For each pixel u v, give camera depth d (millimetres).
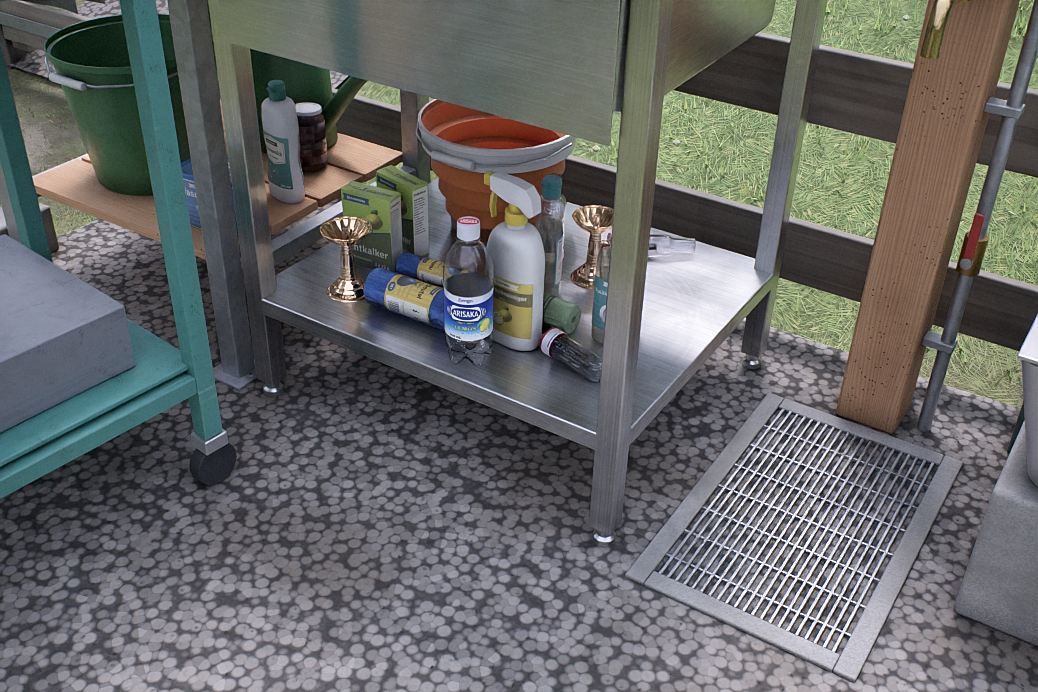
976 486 1748
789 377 1982
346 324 1728
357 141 2254
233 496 1693
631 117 1259
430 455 1783
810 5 1639
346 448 1793
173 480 1720
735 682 1423
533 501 1698
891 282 1726
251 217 1705
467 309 1582
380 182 1874
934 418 1891
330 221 1769
